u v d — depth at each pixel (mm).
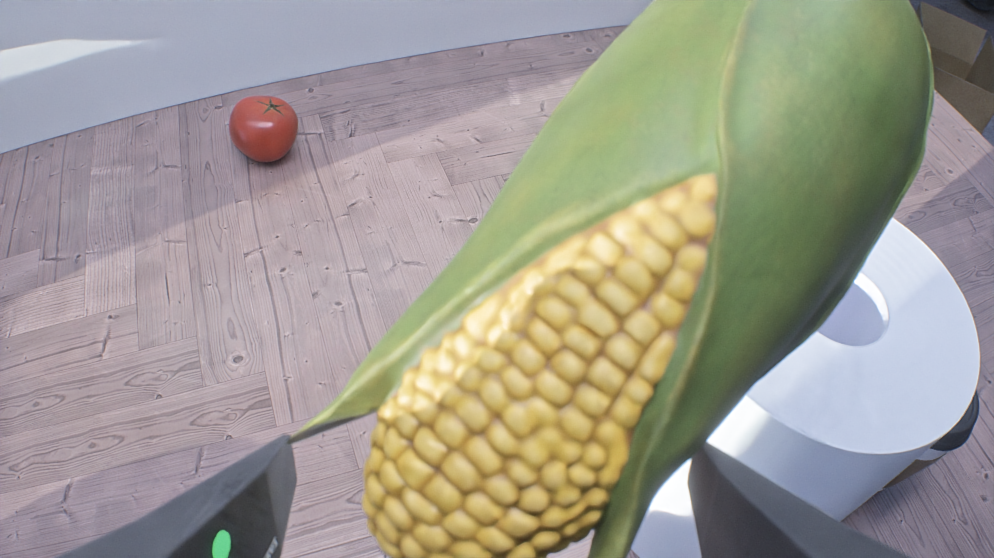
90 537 398
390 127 666
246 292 532
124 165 619
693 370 89
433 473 96
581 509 95
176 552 80
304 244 566
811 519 89
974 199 659
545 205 97
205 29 629
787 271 92
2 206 580
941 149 710
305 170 622
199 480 432
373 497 101
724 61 92
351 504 431
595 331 90
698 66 95
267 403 473
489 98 702
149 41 614
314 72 716
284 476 116
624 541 92
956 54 1777
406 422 98
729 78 90
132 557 76
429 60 742
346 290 539
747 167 88
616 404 91
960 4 2862
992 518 430
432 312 101
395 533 99
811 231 92
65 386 467
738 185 88
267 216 584
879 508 438
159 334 502
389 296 537
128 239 561
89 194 593
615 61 107
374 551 412
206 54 650
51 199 587
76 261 542
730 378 93
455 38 748
